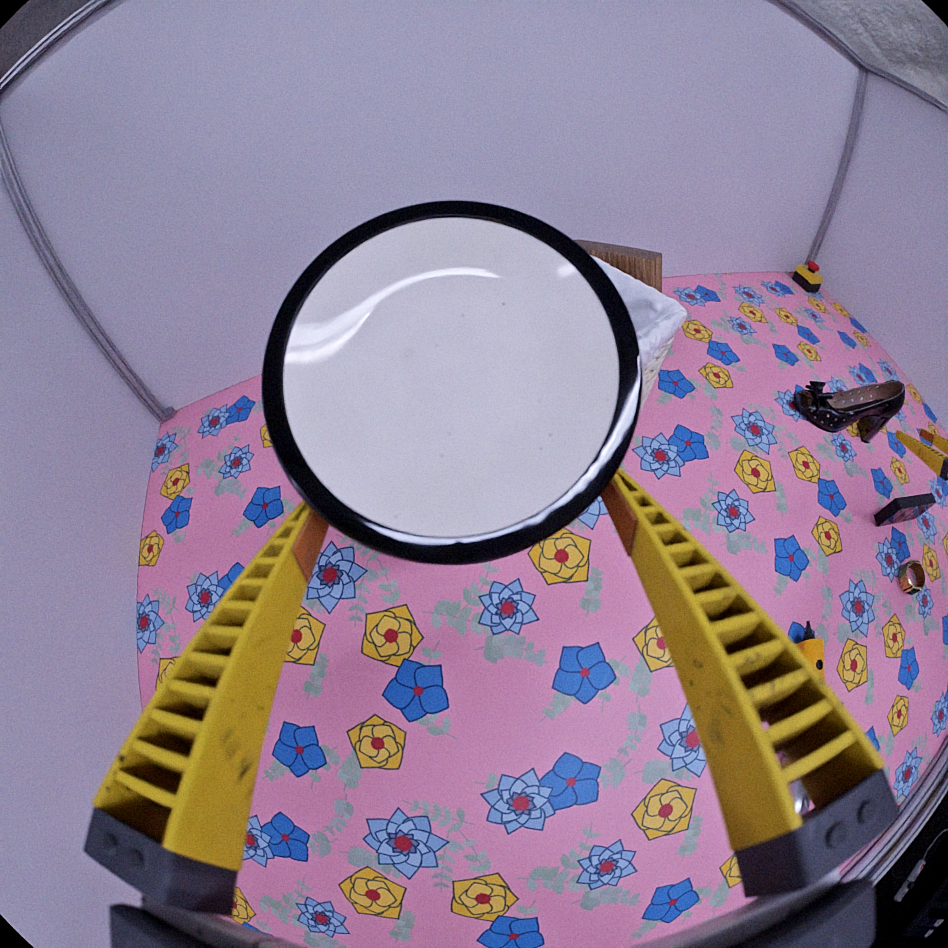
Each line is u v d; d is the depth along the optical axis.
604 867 0.251
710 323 0.672
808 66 0.275
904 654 0.296
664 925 0.186
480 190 0.517
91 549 0.365
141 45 0.131
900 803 0.161
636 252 0.513
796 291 0.764
